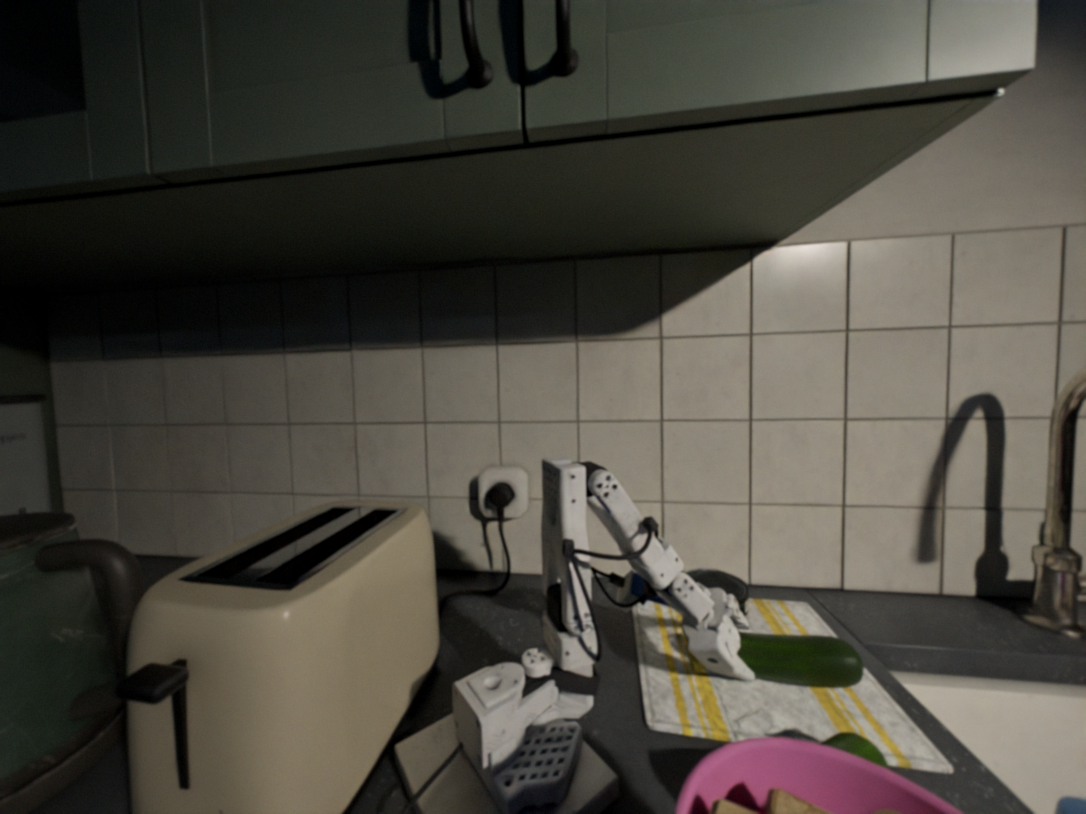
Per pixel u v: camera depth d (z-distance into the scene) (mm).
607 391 647
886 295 579
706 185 415
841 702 403
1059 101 542
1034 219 555
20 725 326
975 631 510
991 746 464
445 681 450
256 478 753
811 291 594
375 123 335
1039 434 562
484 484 656
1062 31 537
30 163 388
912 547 594
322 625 291
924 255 569
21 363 768
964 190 565
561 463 364
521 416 670
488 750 303
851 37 280
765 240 598
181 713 263
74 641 365
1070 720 451
